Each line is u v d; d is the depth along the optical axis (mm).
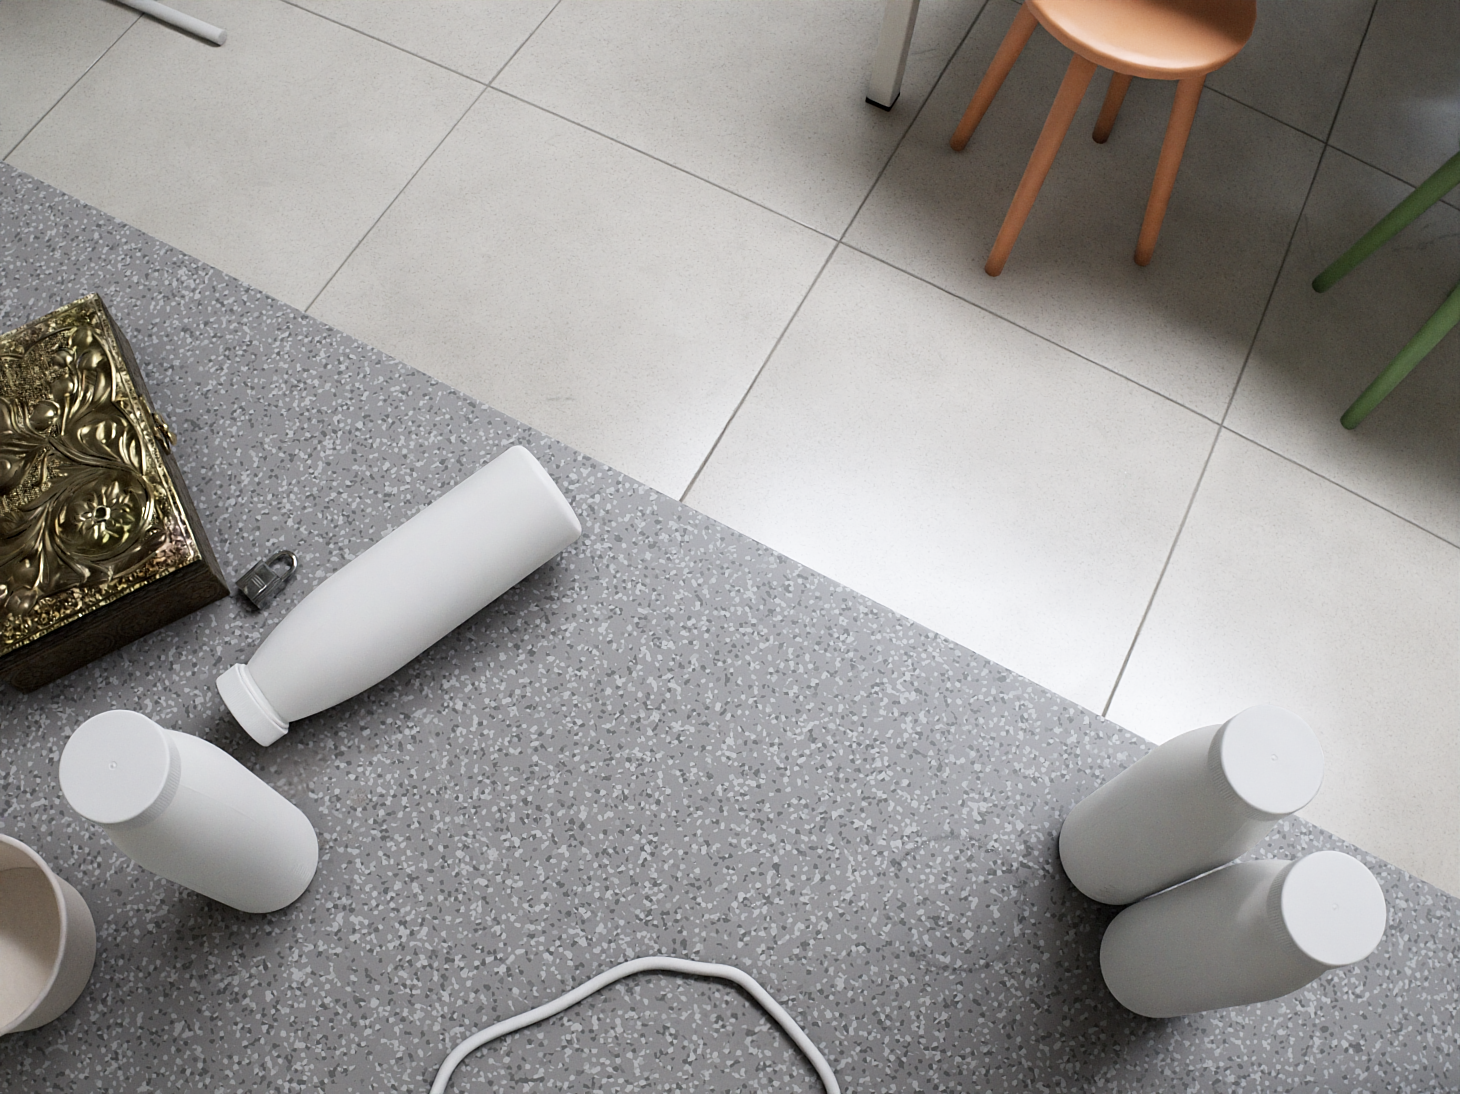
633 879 608
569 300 1787
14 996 563
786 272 1821
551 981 588
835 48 1994
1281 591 1665
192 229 1812
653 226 1842
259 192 1841
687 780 628
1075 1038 587
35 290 720
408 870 604
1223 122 1978
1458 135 2003
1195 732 493
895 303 1809
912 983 594
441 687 640
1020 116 1958
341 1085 564
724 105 1937
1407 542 1702
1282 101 2005
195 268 730
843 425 1730
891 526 1676
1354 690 1615
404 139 1888
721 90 1948
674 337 1771
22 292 720
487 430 696
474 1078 569
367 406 699
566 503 618
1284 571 1676
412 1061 570
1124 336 1807
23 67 1925
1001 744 641
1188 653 1625
